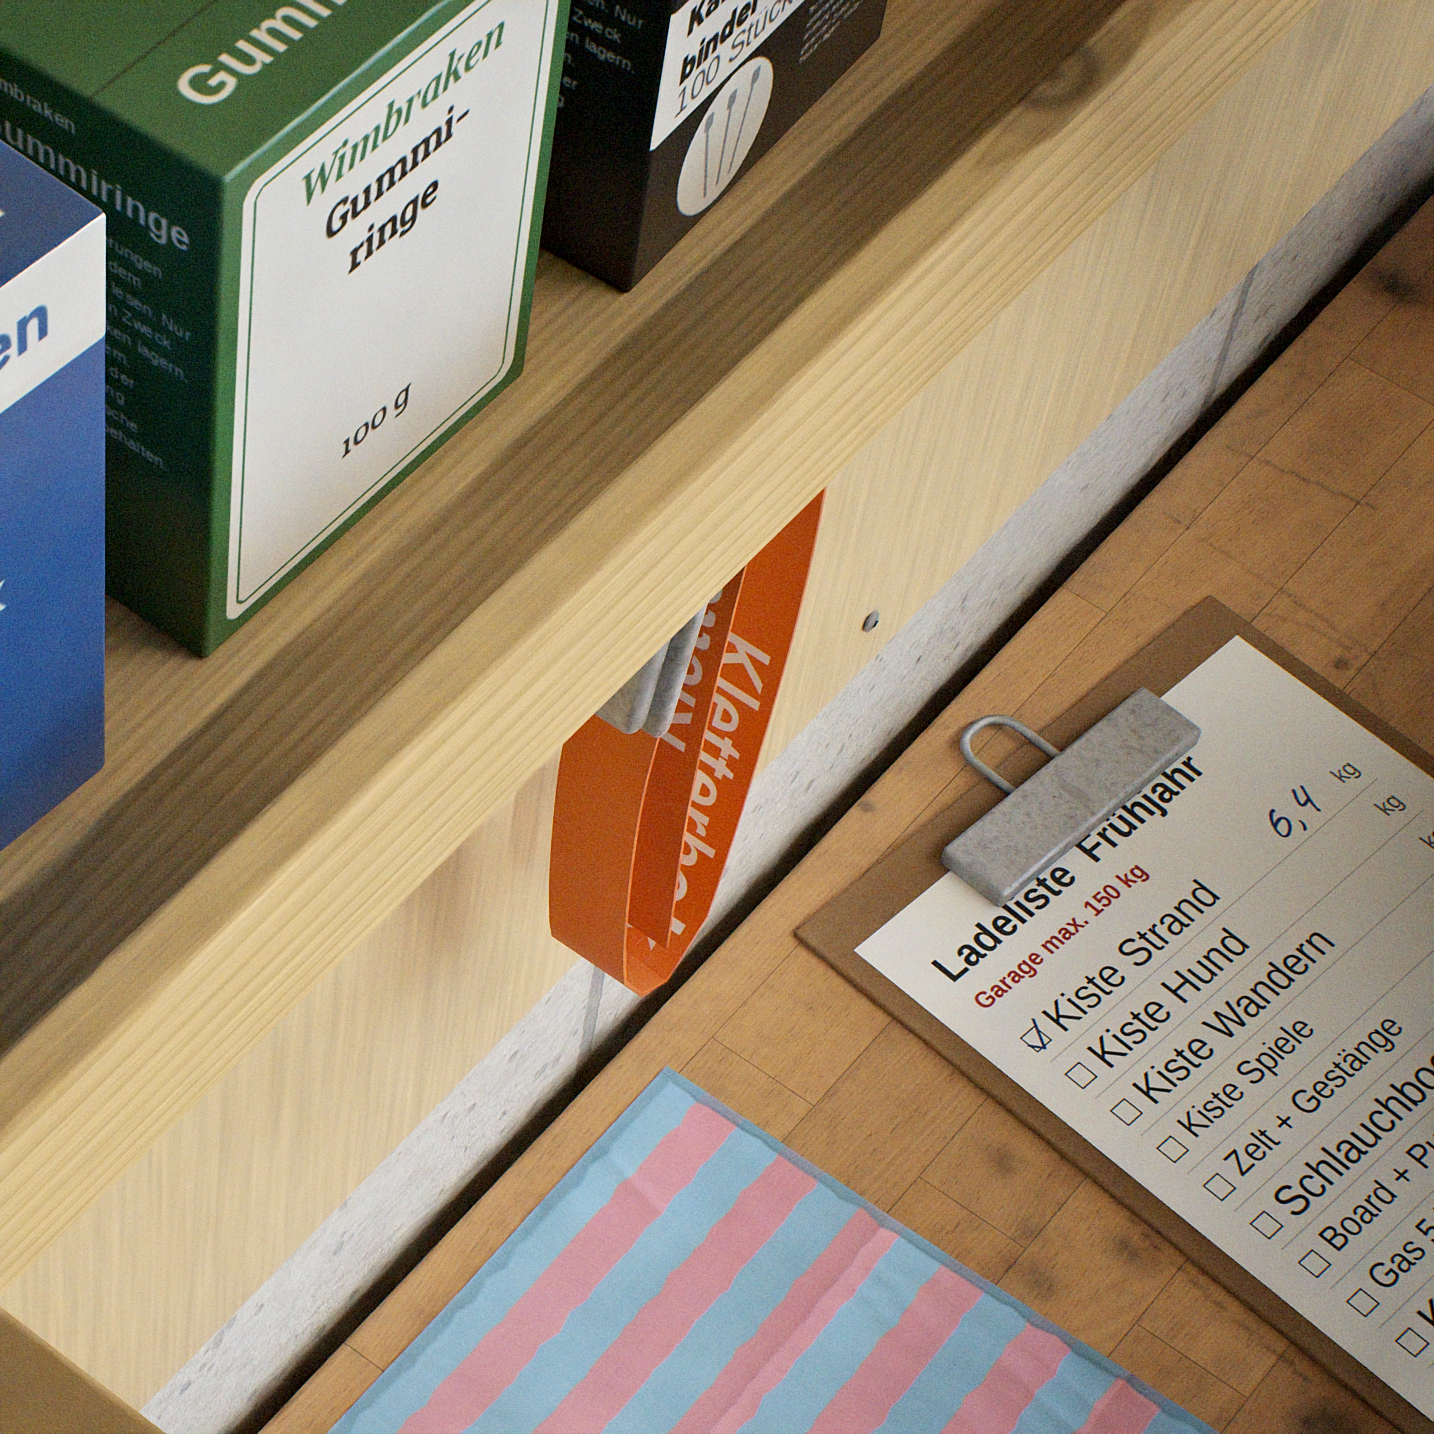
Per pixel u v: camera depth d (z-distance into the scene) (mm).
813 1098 1275
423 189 582
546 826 1060
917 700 1380
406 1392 1206
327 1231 1175
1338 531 1428
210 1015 570
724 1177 1255
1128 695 1375
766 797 1294
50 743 583
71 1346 989
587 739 954
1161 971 1304
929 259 641
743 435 616
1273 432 1456
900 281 637
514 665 590
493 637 590
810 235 676
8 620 550
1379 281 1504
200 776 603
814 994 1299
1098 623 1398
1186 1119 1270
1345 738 1366
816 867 1330
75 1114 549
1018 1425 1205
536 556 600
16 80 547
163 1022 557
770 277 670
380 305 593
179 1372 1137
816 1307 1228
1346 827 1342
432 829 602
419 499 638
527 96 593
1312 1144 1266
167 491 591
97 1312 990
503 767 612
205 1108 970
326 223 563
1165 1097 1275
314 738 608
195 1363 1145
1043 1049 1284
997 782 1348
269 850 565
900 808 1346
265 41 547
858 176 685
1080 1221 1250
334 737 608
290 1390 1238
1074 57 669
